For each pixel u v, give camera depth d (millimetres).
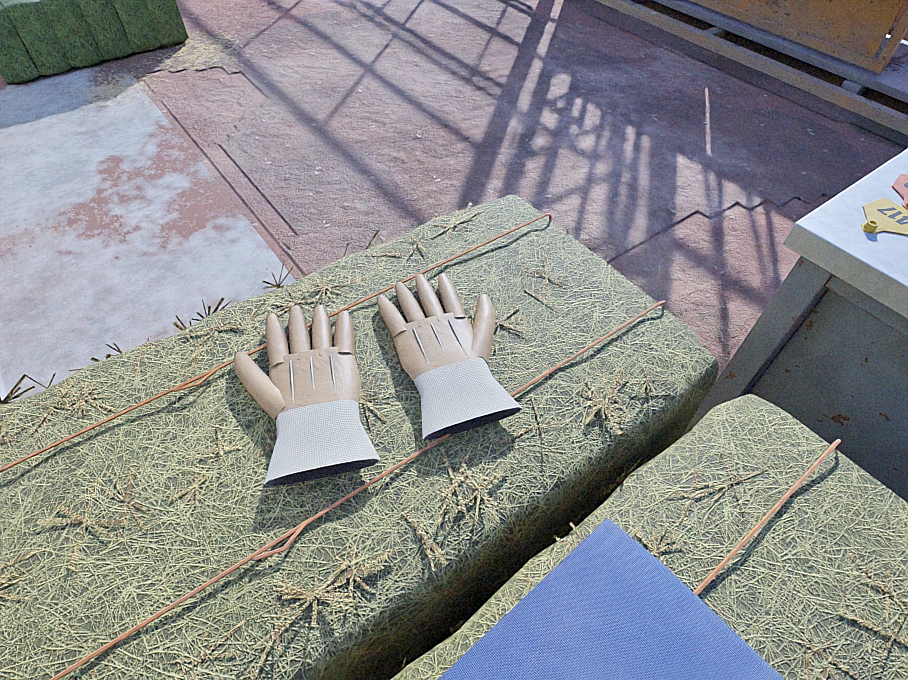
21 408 591
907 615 478
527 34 3309
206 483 541
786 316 872
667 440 729
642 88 2901
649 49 3240
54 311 1798
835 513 537
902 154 896
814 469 558
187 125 2565
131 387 613
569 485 569
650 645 393
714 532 523
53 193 2200
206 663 442
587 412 601
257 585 480
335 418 560
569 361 647
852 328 847
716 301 1913
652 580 422
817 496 548
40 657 441
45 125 2524
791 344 944
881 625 472
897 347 806
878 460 911
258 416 588
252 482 538
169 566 488
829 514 535
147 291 1867
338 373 600
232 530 511
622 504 544
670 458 585
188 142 2473
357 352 648
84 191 2214
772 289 1959
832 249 749
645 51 3220
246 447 563
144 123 2557
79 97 2696
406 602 490
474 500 536
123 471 545
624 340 671
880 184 839
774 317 890
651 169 2415
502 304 699
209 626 459
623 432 603
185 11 3424
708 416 621
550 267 755
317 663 454
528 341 663
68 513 512
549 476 562
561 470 566
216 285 1894
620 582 421
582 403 607
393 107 2703
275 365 609
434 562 504
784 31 3065
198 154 2414
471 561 525
